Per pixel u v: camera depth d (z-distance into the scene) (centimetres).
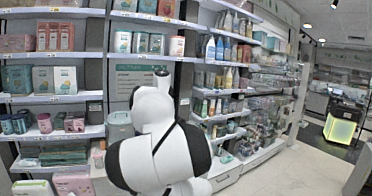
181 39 116.7
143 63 129.4
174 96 151.5
